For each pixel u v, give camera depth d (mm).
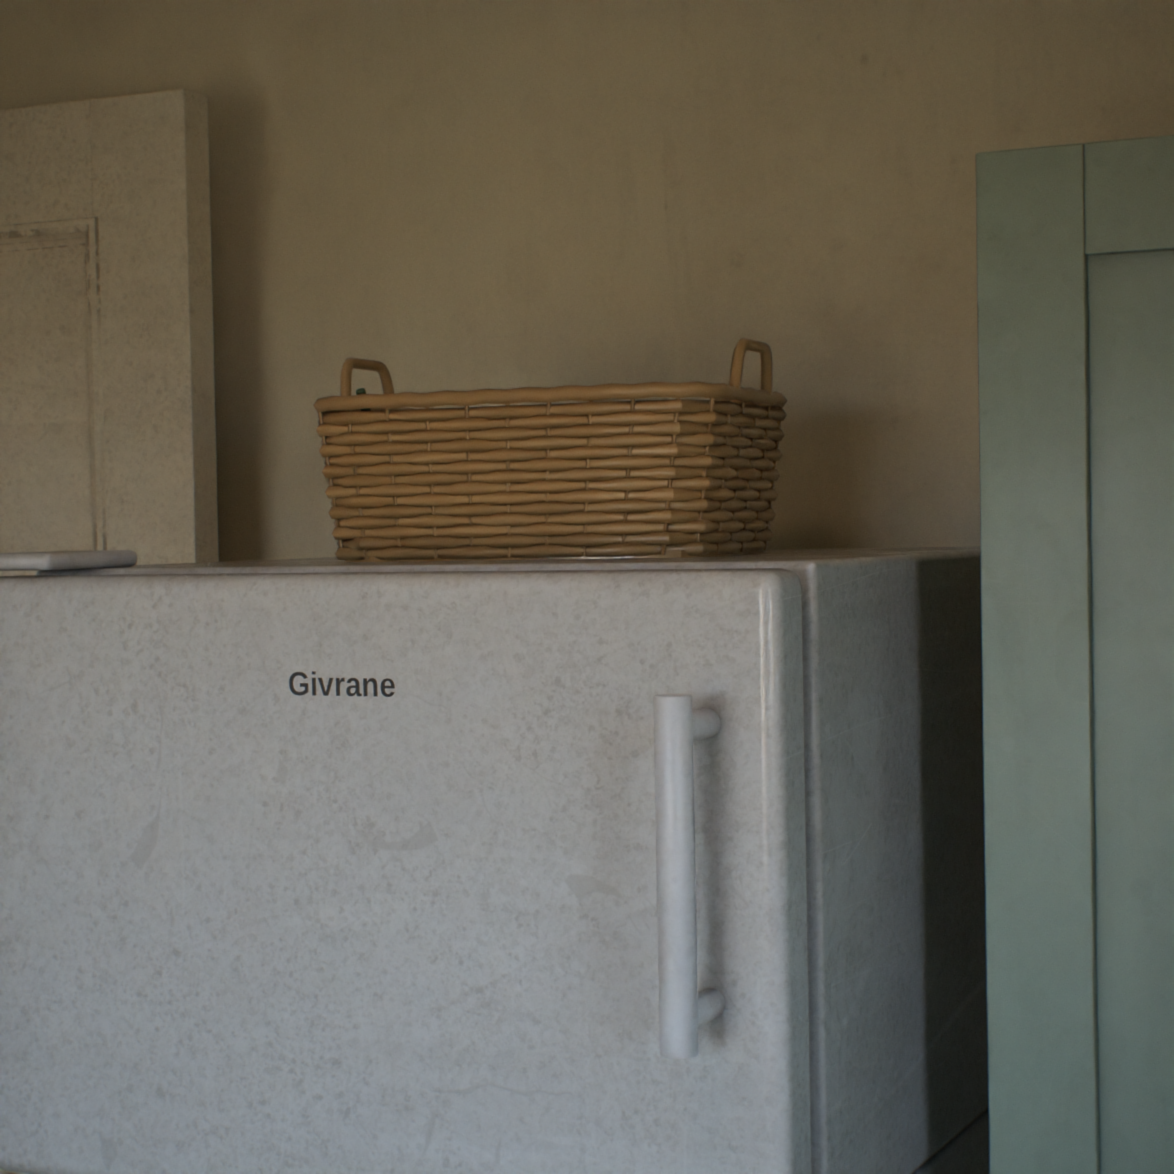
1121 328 1453
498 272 2143
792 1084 1349
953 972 1643
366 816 1454
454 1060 1433
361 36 2198
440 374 2173
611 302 2095
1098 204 1449
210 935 1509
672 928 1299
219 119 2271
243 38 2255
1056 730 1471
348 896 1462
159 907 1525
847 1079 1436
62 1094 1565
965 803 1673
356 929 1460
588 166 2100
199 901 1512
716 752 1350
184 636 1510
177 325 2106
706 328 2055
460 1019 1430
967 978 1675
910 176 1970
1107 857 1468
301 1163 1484
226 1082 1507
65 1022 1562
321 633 1464
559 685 1393
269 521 2261
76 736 1550
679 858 1298
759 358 2034
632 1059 1380
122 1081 1543
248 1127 1501
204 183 2123
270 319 2253
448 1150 1437
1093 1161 1470
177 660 1513
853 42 1988
